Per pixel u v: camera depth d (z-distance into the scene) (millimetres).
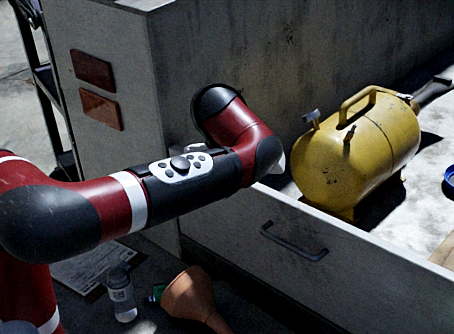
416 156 2029
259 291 1615
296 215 1370
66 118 2417
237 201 1507
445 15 2601
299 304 1519
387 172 1734
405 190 1878
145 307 1661
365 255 1270
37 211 755
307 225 1359
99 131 1843
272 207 1418
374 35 2227
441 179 1911
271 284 1567
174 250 1850
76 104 1869
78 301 1701
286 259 1472
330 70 2090
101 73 1657
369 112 1748
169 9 1471
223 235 1623
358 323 1389
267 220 1455
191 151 1258
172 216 886
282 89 1923
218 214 1594
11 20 5527
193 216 1688
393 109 1776
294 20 1847
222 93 1065
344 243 1299
